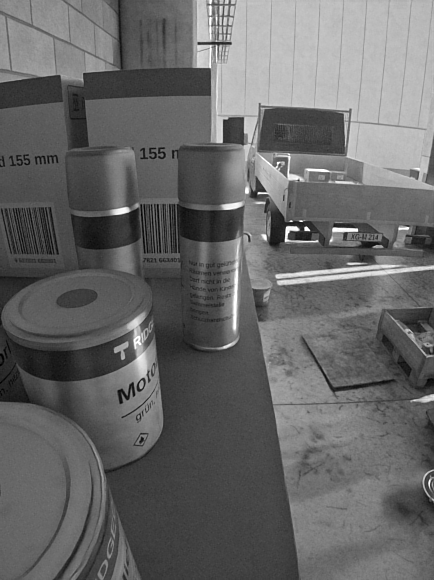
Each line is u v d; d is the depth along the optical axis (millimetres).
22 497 101
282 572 177
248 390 324
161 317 443
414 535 1637
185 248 337
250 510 216
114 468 240
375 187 3880
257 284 3976
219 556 187
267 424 286
